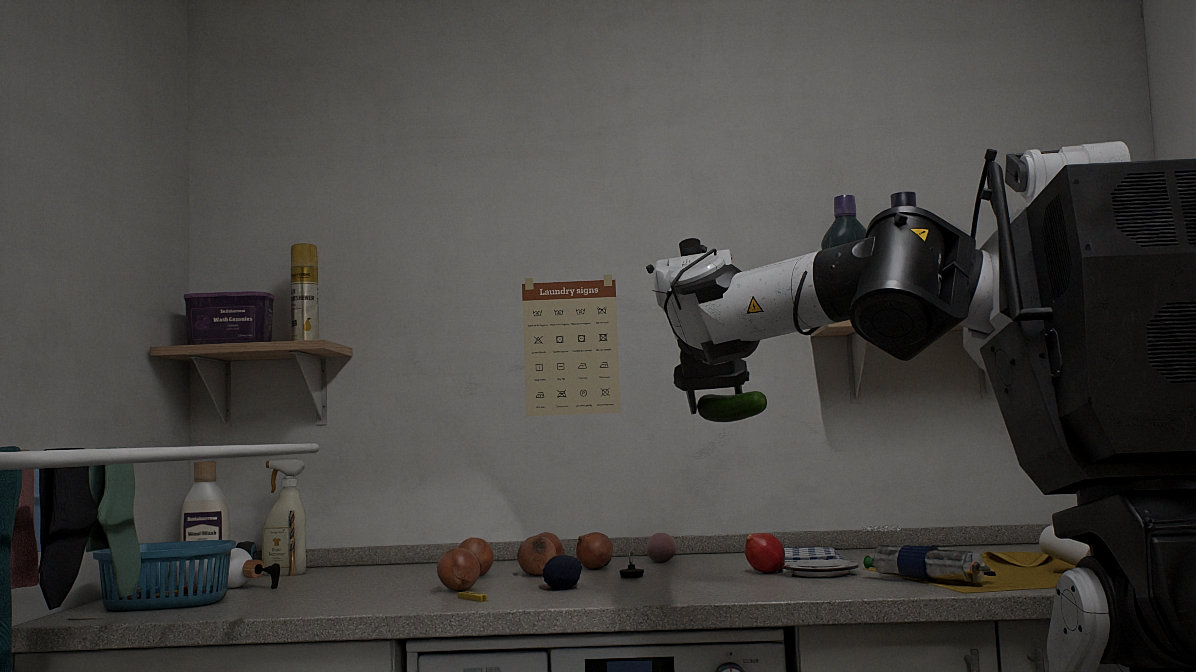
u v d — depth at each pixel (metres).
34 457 0.873
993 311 1.196
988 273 1.211
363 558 2.368
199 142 2.488
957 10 2.439
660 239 2.421
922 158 2.412
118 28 2.175
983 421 2.354
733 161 2.430
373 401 2.417
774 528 2.353
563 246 2.430
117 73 2.161
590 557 2.113
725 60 2.452
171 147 2.397
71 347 1.941
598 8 2.476
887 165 2.414
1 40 1.771
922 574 1.780
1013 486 2.339
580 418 2.393
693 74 2.452
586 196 2.438
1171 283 1.060
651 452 2.379
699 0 2.467
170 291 2.358
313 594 1.937
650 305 2.409
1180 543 1.013
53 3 1.935
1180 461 1.117
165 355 2.229
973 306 1.216
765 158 2.427
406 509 2.392
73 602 1.915
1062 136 2.403
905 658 1.664
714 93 2.446
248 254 2.460
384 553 2.367
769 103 2.438
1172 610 0.997
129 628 1.693
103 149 2.090
